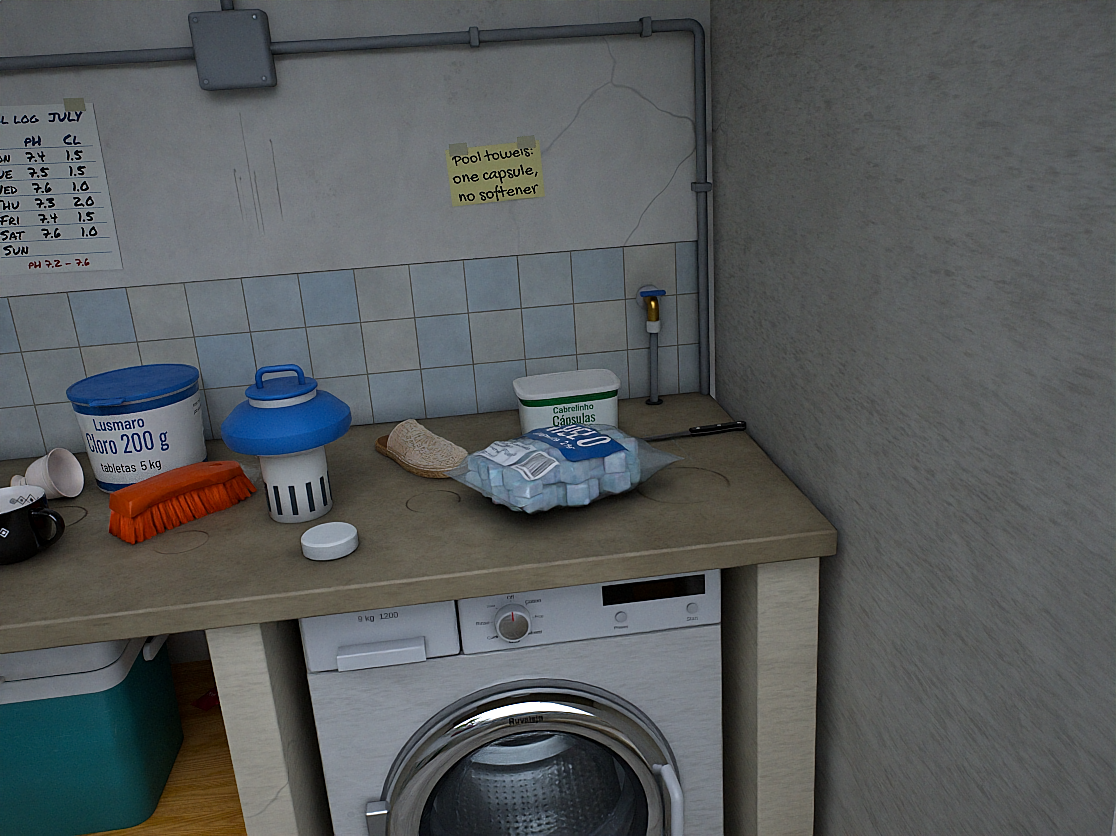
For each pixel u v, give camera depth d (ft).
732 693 4.992
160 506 4.637
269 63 5.176
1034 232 2.670
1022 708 2.972
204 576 4.153
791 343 4.720
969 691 3.294
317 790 4.979
